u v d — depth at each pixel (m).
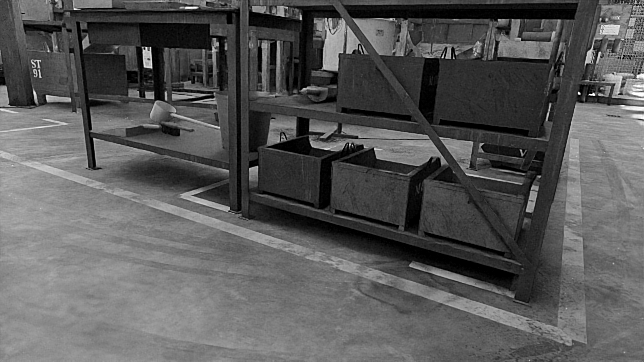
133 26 1.985
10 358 0.944
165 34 2.095
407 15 1.683
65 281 1.255
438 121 1.292
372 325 1.125
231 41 1.638
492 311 1.216
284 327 1.098
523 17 1.480
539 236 1.197
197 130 2.466
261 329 1.086
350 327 1.112
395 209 1.435
